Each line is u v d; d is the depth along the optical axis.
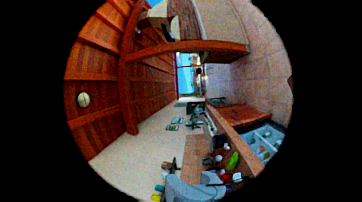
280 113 0.305
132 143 1.053
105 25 0.633
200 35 1.103
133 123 1.354
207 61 1.677
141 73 2.221
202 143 1.082
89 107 0.614
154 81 2.803
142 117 2.157
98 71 0.814
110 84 1.142
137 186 0.274
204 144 1.046
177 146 1.083
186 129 1.645
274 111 0.418
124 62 1.199
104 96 0.975
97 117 0.684
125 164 0.544
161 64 3.666
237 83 1.465
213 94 3.628
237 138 0.358
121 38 1.249
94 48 0.610
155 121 2.141
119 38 1.182
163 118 2.374
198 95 7.365
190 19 1.088
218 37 0.904
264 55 0.526
